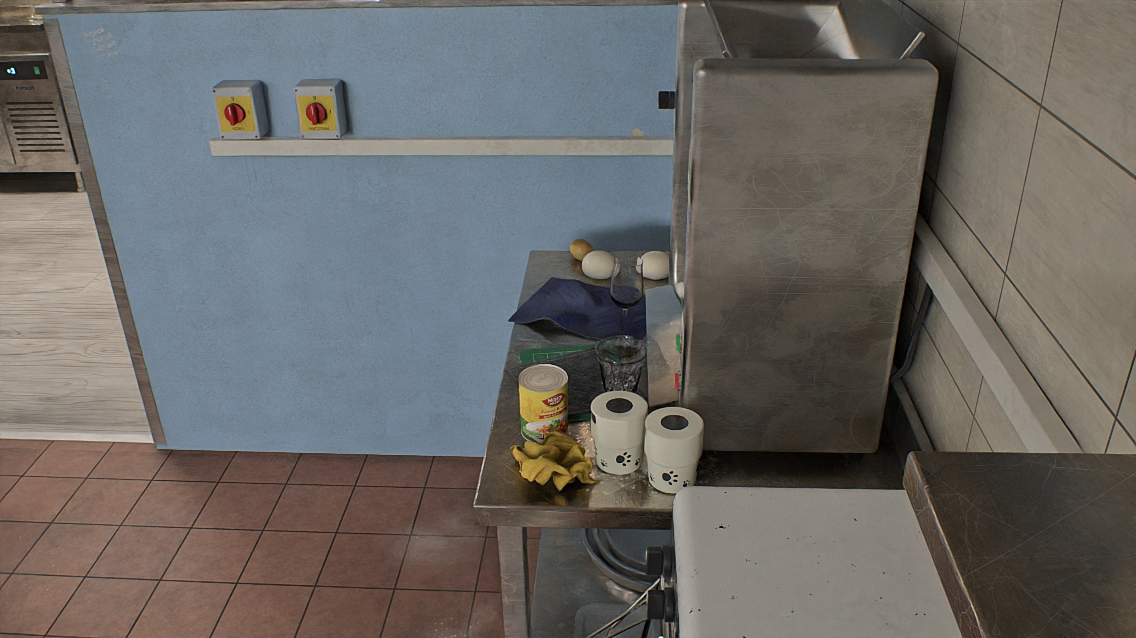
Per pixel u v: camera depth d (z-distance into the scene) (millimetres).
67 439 2940
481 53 2270
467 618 2275
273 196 2475
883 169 1230
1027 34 1055
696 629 926
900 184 1238
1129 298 834
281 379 2746
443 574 2407
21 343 3486
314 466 2809
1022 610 441
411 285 2577
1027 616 437
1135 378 822
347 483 2737
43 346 3464
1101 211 886
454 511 2622
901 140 1210
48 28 2291
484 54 2270
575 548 2161
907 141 1210
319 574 2413
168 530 2566
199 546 2509
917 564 996
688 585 981
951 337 1303
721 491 1109
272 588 2370
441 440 2817
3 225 4502
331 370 2722
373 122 2365
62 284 3920
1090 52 908
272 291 2610
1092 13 903
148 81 2345
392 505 2648
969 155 1239
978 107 1207
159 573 2420
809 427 1426
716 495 1103
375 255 2540
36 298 3810
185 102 2366
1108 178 873
